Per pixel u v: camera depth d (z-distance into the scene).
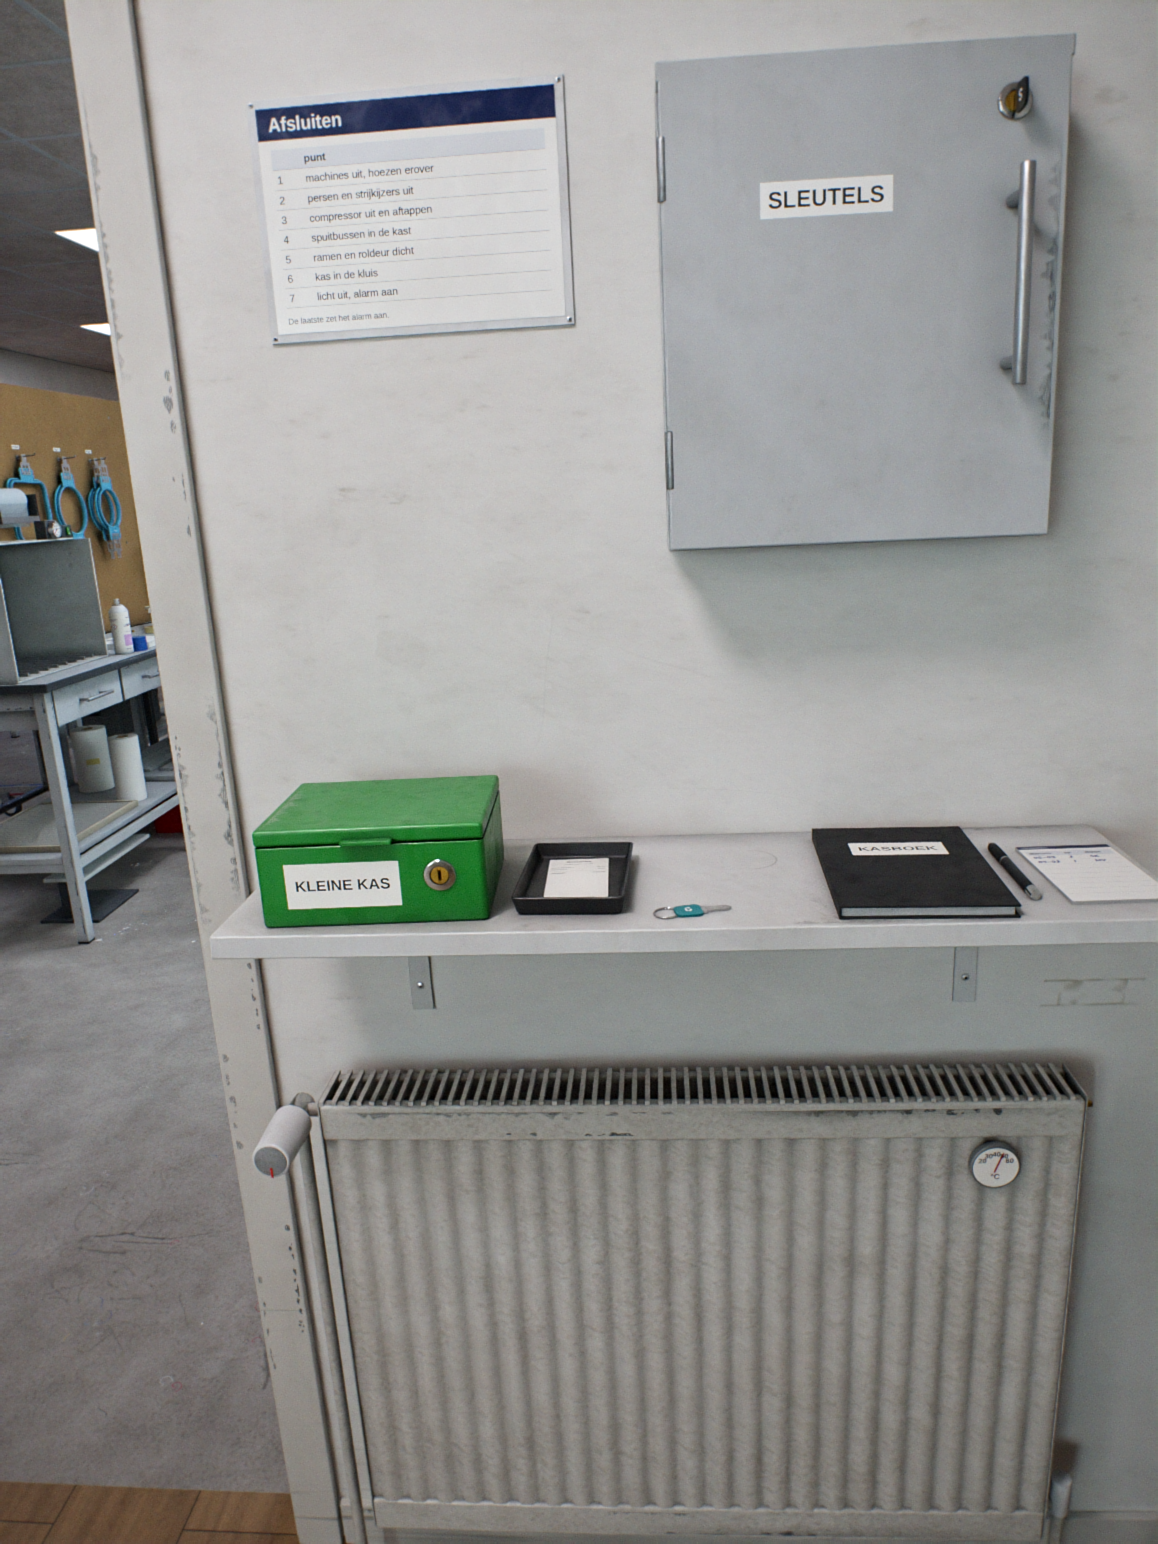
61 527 3.575
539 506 1.036
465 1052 1.200
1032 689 1.050
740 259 0.884
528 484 1.032
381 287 0.990
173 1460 1.532
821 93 0.847
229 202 0.982
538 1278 1.155
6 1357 1.736
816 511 0.933
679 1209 1.120
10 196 4.306
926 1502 1.202
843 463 0.921
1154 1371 1.252
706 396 0.914
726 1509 1.224
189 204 0.985
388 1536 1.385
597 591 1.054
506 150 0.952
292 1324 1.299
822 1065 1.174
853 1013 1.155
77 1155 2.294
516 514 1.040
